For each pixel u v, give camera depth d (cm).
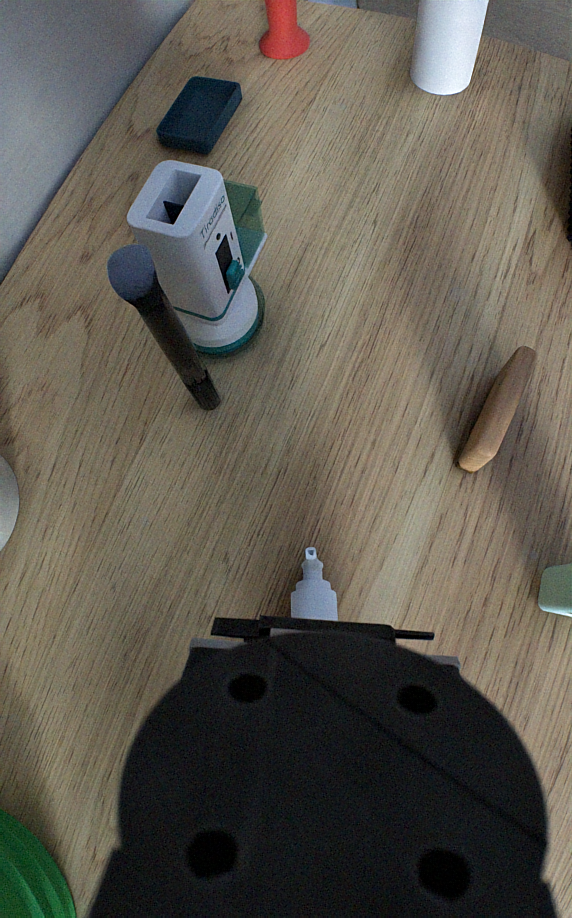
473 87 39.0
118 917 5.0
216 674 8.6
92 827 29.5
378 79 40.2
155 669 31.3
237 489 33.3
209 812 6.3
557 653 29.0
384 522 31.8
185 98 40.7
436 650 29.8
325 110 39.8
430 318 34.6
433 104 39.0
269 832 6.0
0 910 23.4
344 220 37.1
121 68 43.3
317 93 40.4
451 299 34.7
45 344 37.4
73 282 38.4
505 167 36.8
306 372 34.7
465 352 33.8
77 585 33.0
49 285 38.6
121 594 32.6
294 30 40.3
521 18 60.2
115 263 20.2
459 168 37.2
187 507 33.4
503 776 6.6
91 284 38.2
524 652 29.2
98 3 36.8
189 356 27.4
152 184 24.7
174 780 6.7
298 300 36.0
